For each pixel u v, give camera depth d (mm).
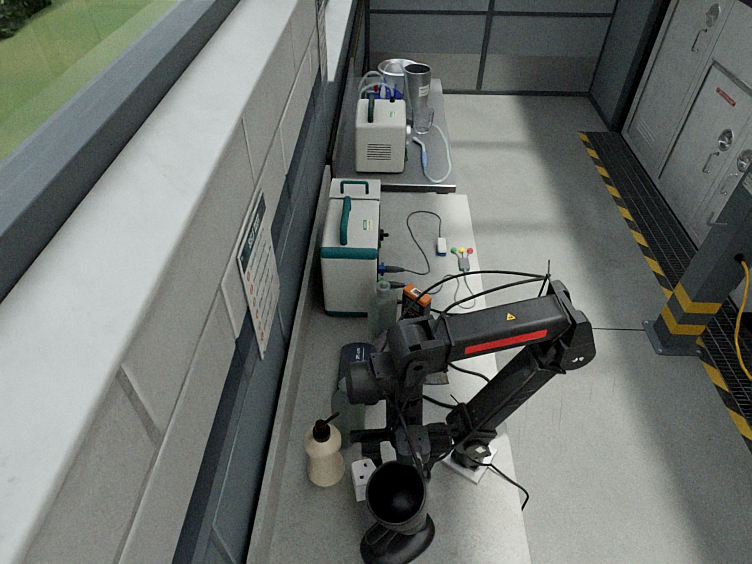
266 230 869
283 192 1035
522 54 4048
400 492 810
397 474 797
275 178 958
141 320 403
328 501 937
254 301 802
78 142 519
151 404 465
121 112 584
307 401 1093
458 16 3871
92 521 376
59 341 377
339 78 2109
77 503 357
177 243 468
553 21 3870
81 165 511
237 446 755
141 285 421
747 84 2457
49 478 301
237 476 759
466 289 1346
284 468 983
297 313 1145
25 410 334
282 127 1002
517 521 913
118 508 414
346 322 1259
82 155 512
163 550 500
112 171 550
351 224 1187
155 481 478
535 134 3771
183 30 772
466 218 1576
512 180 3311
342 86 2129
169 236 468
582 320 688
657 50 3303
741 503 1791
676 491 1821
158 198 513
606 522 1741
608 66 3889
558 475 1862
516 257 2751
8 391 345
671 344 2275
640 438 1972
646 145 3408
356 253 1117
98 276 429
